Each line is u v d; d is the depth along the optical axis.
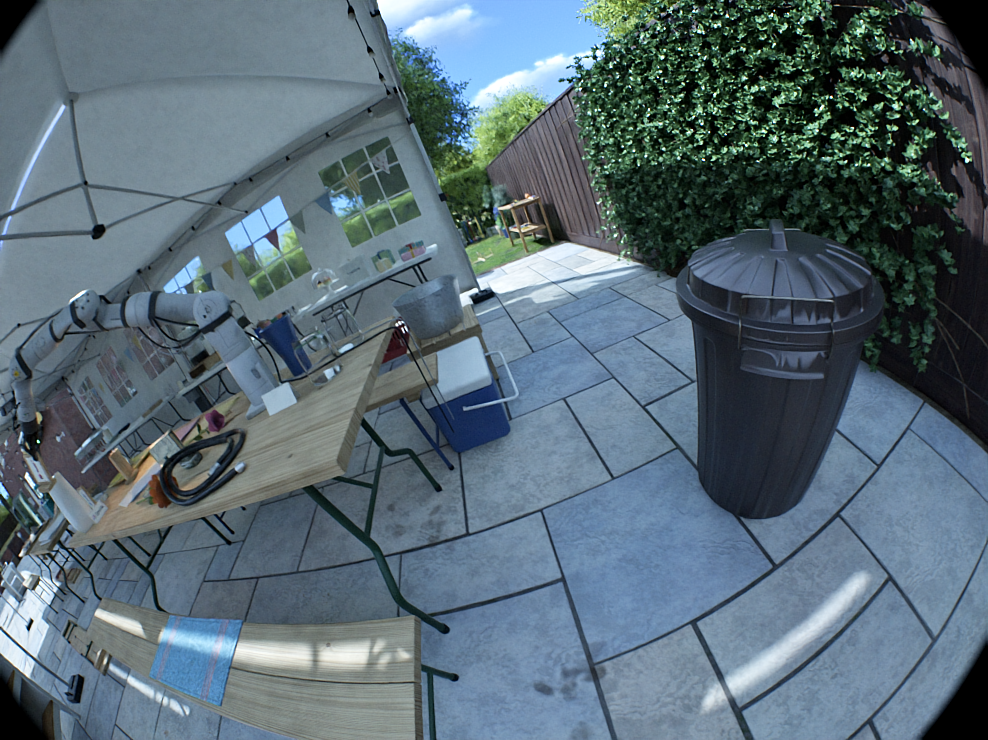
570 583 0.814
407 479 1.485
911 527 0.316
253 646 0.434
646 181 1.963
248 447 0.583
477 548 1.040
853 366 0.394
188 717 0.457
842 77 0.399
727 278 0.517
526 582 0.869
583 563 0.855
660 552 0.778
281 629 0.471
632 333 1.837
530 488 1.191
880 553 0.355
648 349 1.643
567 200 3.897
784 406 0.493
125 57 0.531
